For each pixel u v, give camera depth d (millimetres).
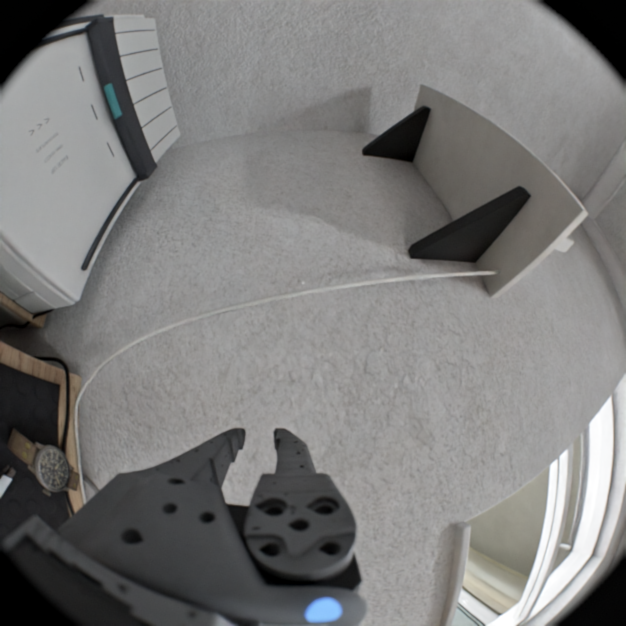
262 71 289
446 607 76
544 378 215
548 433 180
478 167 229
